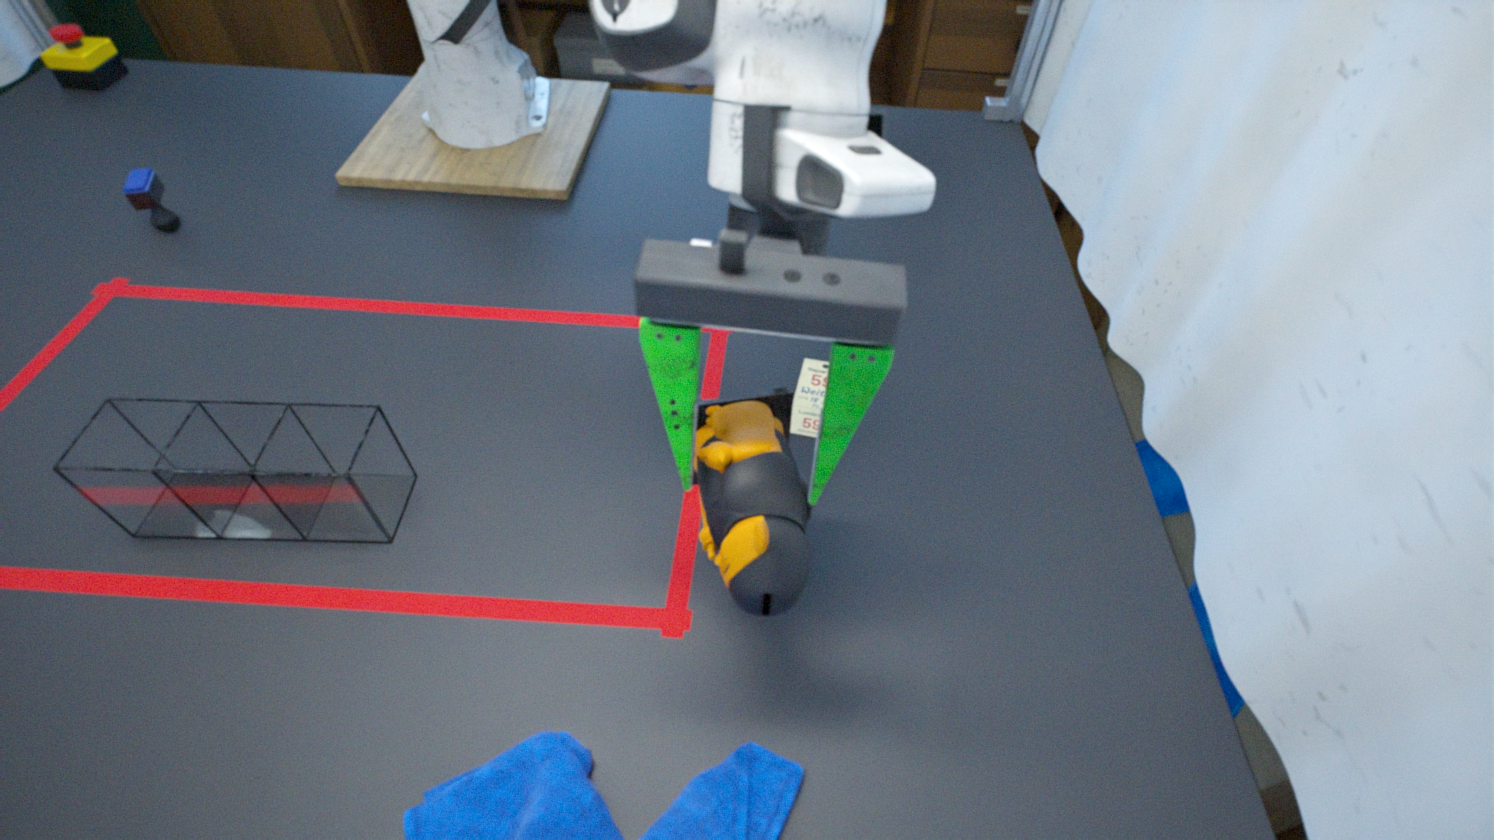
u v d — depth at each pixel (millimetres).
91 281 871
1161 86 796
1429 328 459
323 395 767
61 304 844
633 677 586
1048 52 1122
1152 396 777
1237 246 667
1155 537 688
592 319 858
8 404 745
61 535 651
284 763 536
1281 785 1193
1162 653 614
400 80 1224
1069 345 857
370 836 507
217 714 556
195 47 1994
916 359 833
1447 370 436
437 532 666
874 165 367
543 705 569
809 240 419
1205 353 676
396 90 1201
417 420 750
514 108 1056
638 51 407
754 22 363
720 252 326
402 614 613
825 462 502
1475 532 408
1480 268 430
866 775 544
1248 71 647
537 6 2363
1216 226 689
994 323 878
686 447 503
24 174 1010
